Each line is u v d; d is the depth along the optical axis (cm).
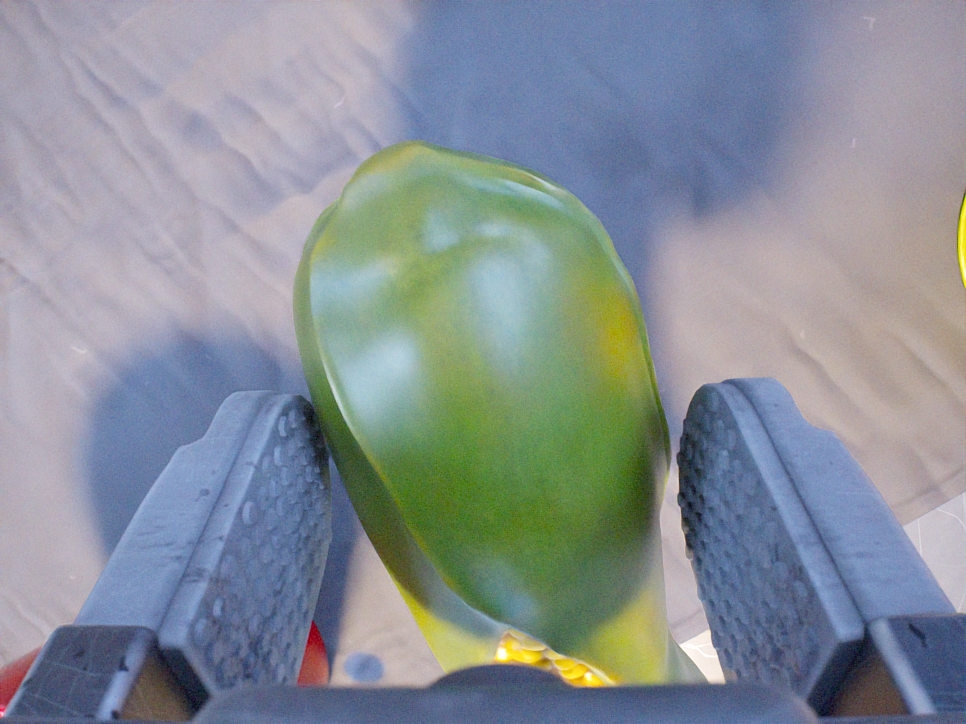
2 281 20.5
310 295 8.8
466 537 8.8
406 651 20.7
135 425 20.6
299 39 18.4
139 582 6.8
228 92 18.8
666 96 17.6
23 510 21.5
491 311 8.2
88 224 19.9
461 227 8.3
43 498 21.4
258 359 19.9
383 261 8.3
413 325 8.1
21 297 20.5
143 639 6.2
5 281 20.4
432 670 20.7
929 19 16.6
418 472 8.7
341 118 18.6
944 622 5.9
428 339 8.1
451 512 8.7
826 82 17.1
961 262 17.1
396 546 10.0
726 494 9.0
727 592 9.0
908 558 6.6
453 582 9.2
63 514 21.4
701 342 18.4
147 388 20.4
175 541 7.3
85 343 20.4
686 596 19.4
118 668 5.9
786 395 9.0
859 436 18.2
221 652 7.0
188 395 20.3
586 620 10.0
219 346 19.9
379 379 8.4
